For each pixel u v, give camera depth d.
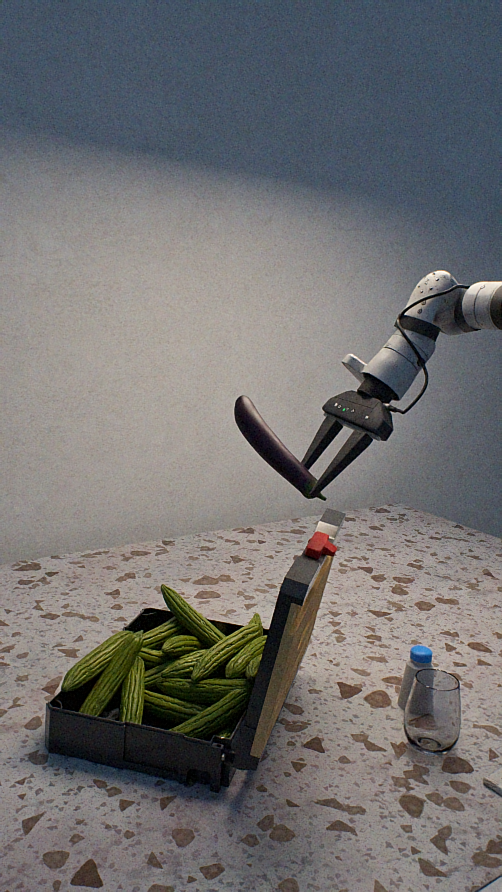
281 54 2.155
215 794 1.087
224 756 1.083
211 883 0.928
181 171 2.046
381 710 1.340
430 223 2.651
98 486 2.094
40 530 2.019
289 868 0.961
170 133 2.005
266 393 2.376
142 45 1.912
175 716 1.218
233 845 0.992
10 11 1.718
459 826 1.062
